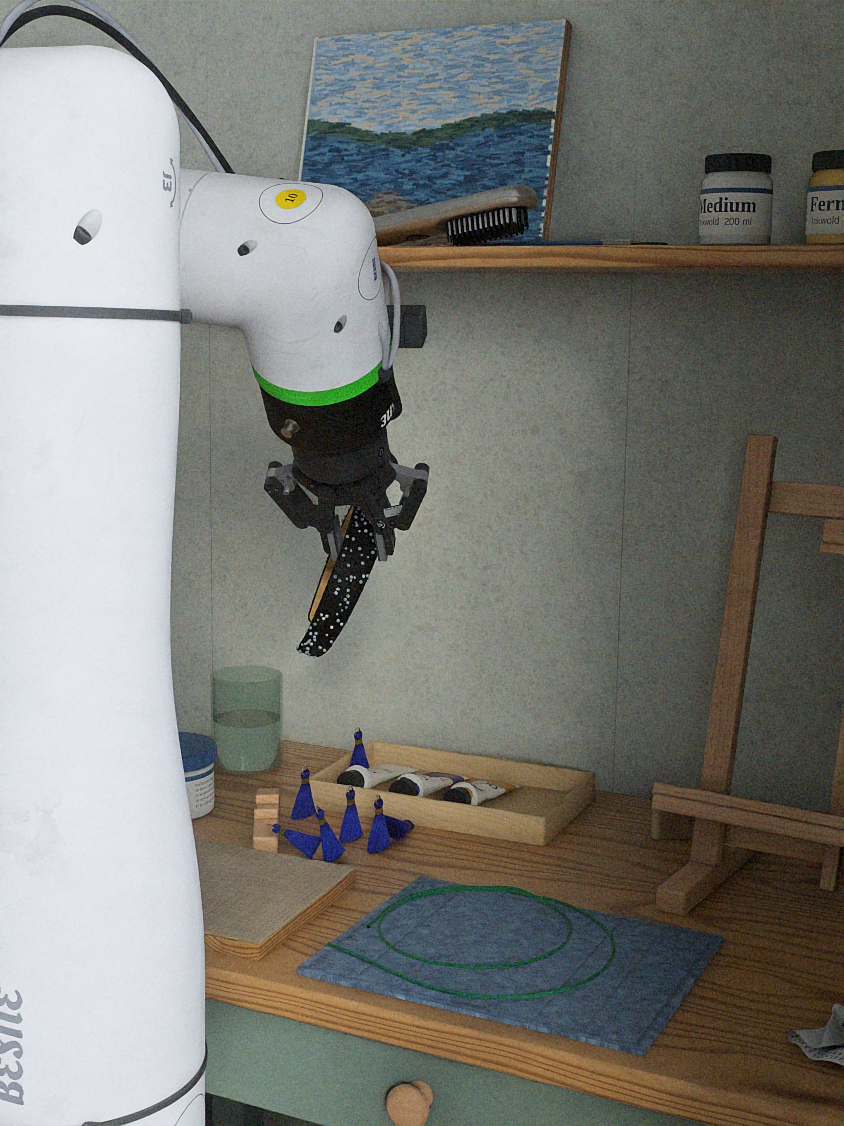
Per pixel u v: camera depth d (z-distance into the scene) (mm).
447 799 1531
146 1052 617
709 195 1390
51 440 573
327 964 1198
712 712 1388
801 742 1568
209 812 1563
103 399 578
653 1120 1088
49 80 561
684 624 1605
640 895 1358
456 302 1667
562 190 1595
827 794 1563
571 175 1588
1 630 588
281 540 1812
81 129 560
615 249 1363
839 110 1460
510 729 1714
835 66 1456
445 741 1753
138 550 602
